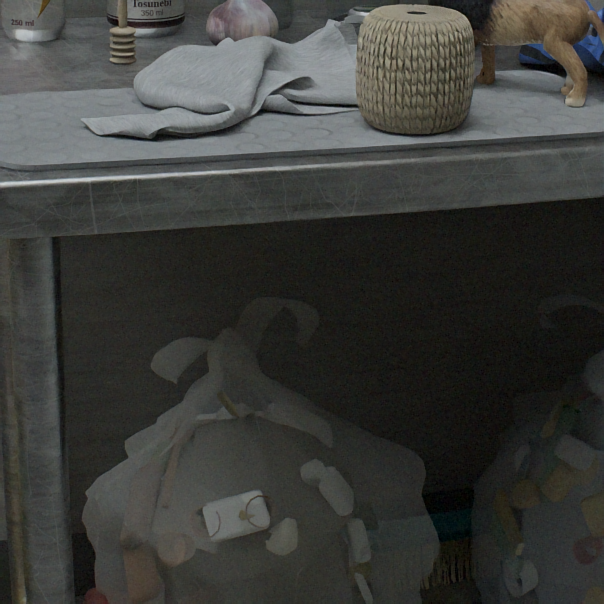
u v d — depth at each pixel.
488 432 1.458
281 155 0.855
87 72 1.054
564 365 1.464
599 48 1.070
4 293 1.237
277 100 0.931
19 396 0.853
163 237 1.322
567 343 1.459
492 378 1.445
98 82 1.026
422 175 0.861
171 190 0.822
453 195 0.869
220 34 1.108
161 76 0.955
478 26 0.991
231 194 0.832
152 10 1.163
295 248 1.358
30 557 0.876
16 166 0.818
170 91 0.924
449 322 1.418
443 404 1.437
